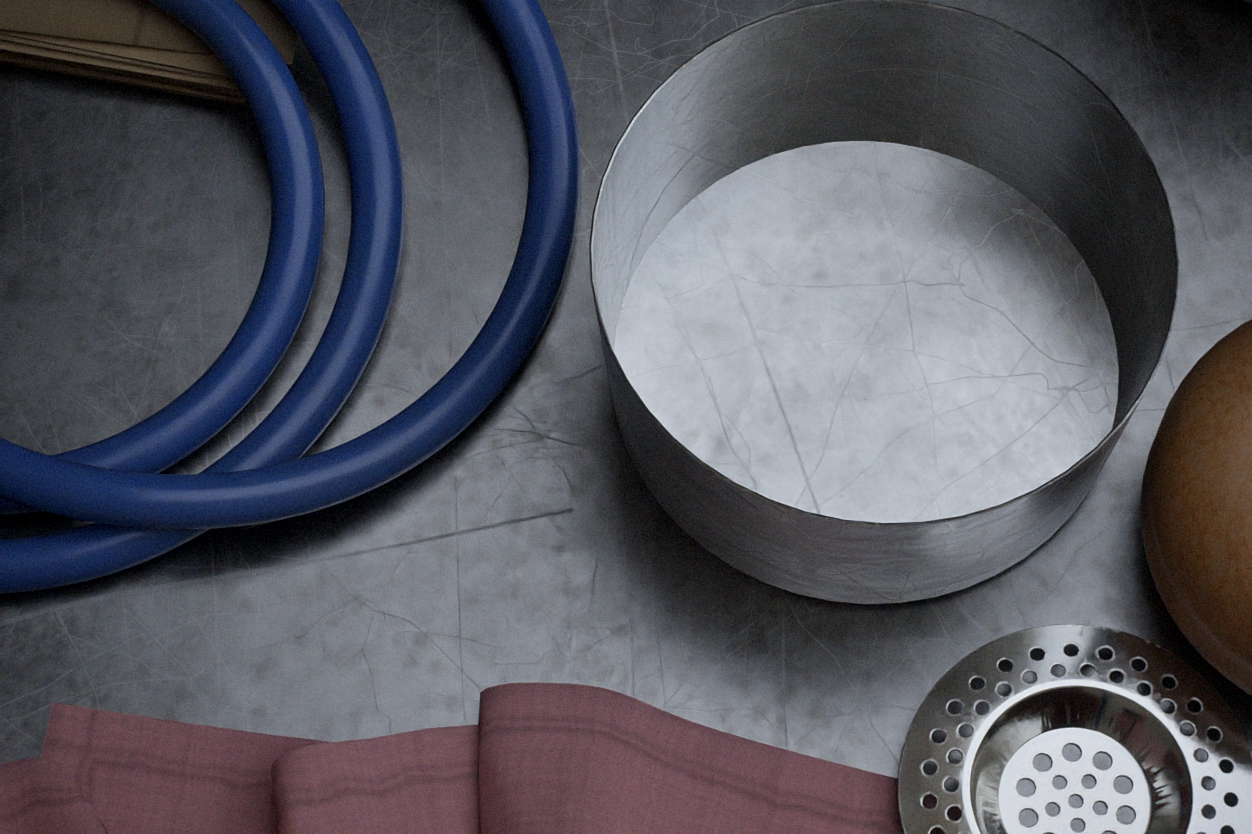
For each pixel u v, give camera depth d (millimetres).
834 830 718
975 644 735
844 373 756
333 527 745
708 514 715
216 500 724
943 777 715
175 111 785
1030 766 724
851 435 750
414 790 714
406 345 762
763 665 733
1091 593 739
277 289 752
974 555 712
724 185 774
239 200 776
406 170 779
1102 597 739
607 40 791
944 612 737
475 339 751
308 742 726
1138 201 724
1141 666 733
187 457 752
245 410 756
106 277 769
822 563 711
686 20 793
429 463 751
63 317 765
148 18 780
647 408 691
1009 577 740
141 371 760
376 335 754
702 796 719
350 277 755
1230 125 782
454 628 737
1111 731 725
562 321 764
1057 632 729
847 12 730
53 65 787
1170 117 783
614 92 786
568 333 763
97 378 759
